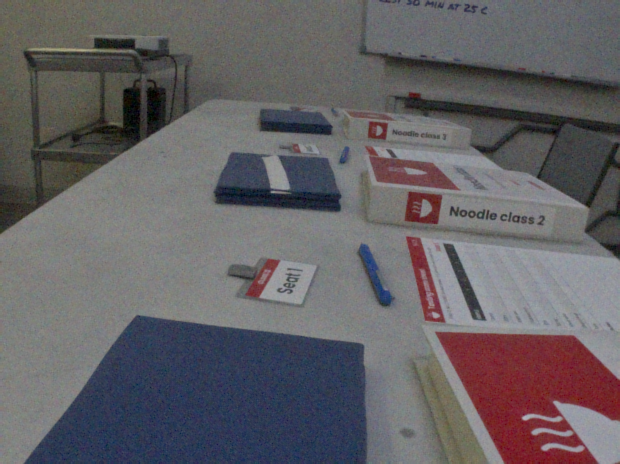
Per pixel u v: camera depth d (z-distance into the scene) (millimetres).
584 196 1443
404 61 2633
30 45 2637
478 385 315
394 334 444
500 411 289
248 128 1314
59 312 430
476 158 1192
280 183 748
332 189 756
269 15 2575
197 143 1105
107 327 417
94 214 660
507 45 2573
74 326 413
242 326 438
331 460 268
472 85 2661
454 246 648
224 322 442
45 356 370
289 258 578
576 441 263
